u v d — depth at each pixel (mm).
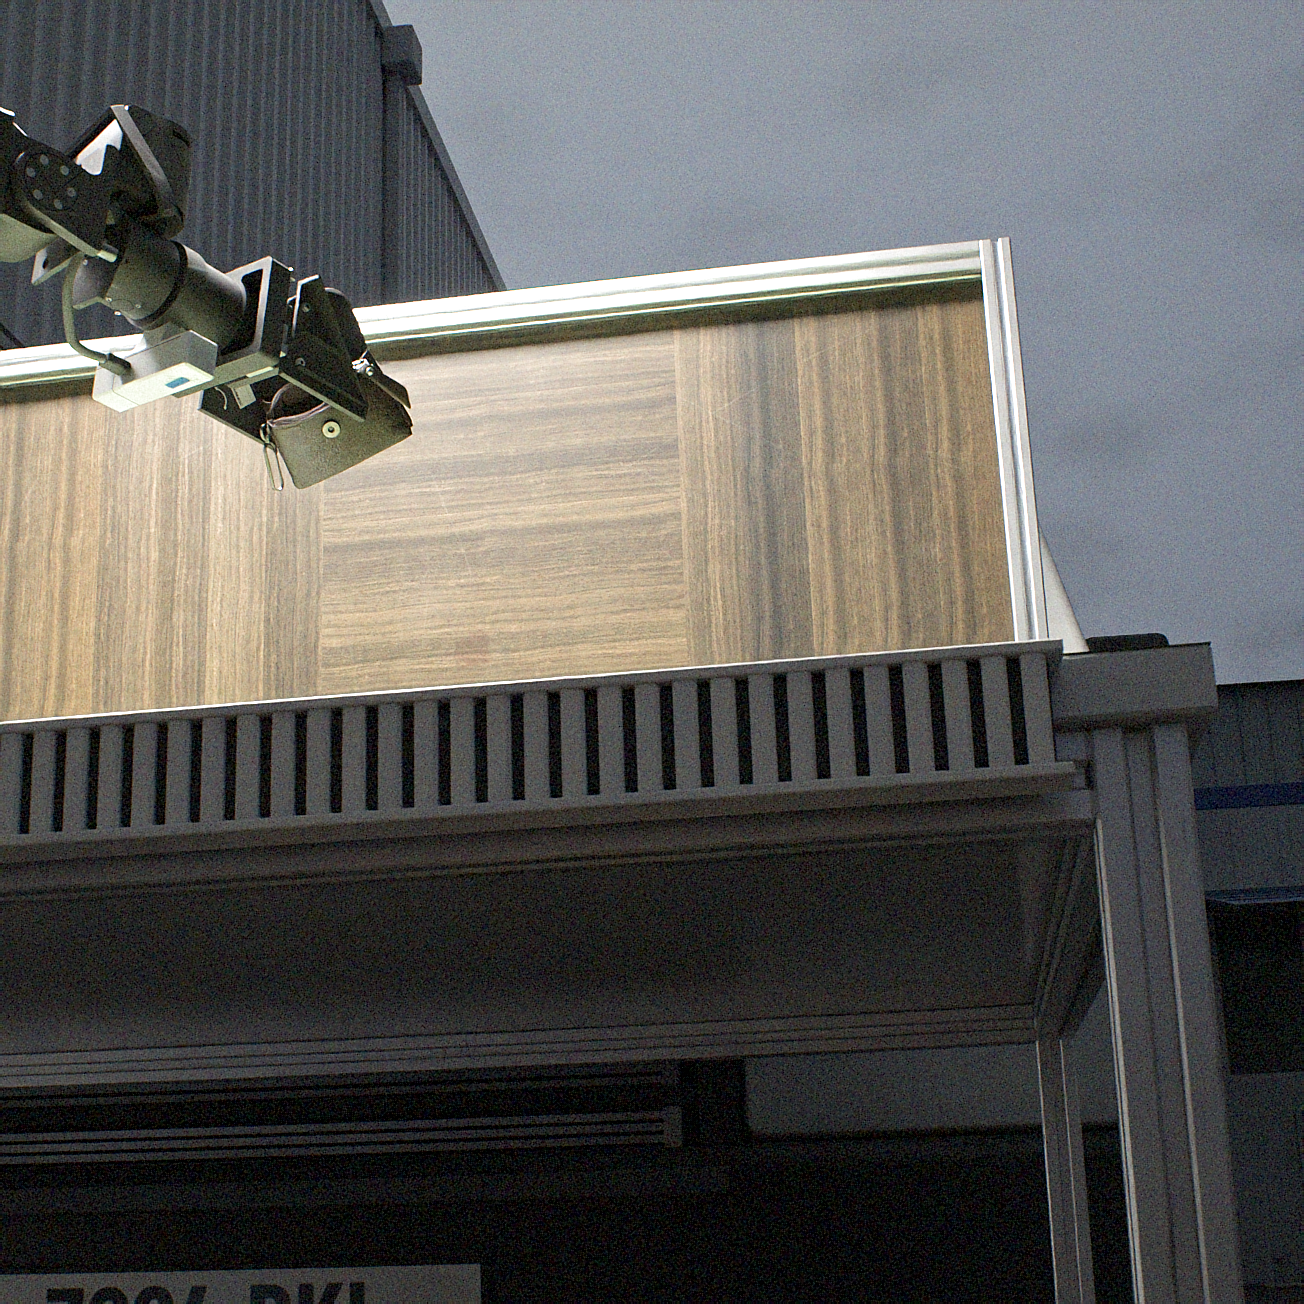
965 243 1873
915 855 888
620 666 1855
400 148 11589
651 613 1864
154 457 2002
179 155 1242
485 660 1881
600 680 636
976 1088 1924
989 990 1536
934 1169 1855
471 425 1948
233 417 1346
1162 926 632
